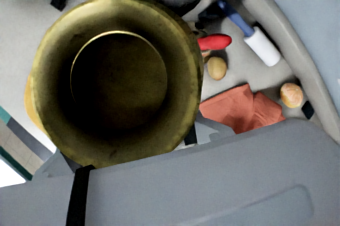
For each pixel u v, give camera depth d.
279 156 0.083
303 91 0.610
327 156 0.071
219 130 0.116
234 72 0.540
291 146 0.085
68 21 0.099
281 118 0.593
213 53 0.515
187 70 0.111
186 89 0.115
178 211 0.072
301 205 0.064
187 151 0.097
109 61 0.215
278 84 0.580
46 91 0.113
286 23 0.439
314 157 0.076
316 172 0.070
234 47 0.522
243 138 0.096
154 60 0.217
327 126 0.635
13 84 0.423
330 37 0.363
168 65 0.121
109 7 0.099
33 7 0.387
